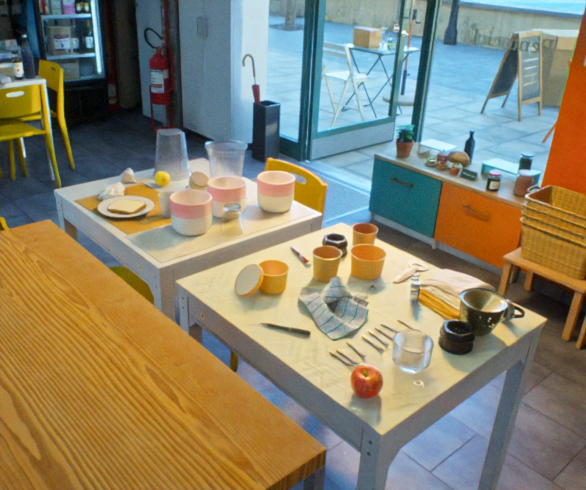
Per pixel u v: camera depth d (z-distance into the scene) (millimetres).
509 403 1797
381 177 3863
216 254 1985
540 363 2728
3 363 1047
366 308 1644
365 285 1807
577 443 2288
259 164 4996
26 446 881
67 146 4570
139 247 1962
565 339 2900
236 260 1911
